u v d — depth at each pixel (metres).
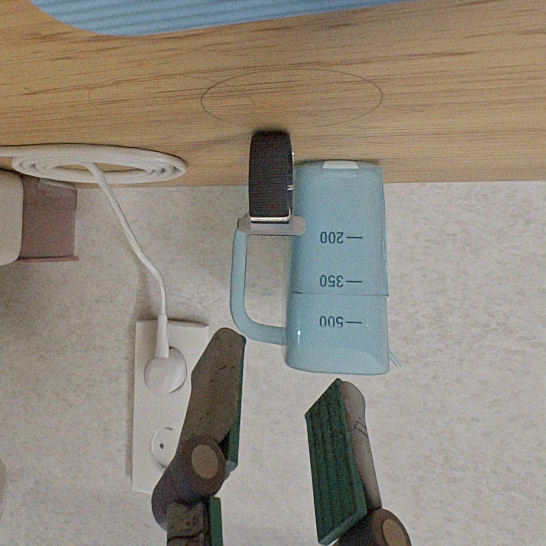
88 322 0.518
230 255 0.473
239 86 0.176
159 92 0.185
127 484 0.492
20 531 0.528
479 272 0.403
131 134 0.258
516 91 0.174
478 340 0.400
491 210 0.403
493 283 0.399
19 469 0.534
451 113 0.204
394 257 0.425
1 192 0.377
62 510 0.514
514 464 0.387
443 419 0.405
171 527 0.127
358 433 0.163
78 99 0.197
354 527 0.151
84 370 0.516
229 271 0.472
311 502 0.434
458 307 0.406
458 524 0.396
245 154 0.307
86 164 0.320
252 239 0.467
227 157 0.319
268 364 0.454
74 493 0.510
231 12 0.111
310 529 0.433
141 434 0.475
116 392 0.502
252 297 0.463
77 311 0.523
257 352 0.458
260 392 0.455
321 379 0.438
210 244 0.480
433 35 0.130
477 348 0.400
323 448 0.170
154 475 0.468
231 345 0.164
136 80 0.172
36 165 0.339
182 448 0.131
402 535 0.142
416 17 0.120
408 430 0.413
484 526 0.390
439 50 0.140
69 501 0.512
